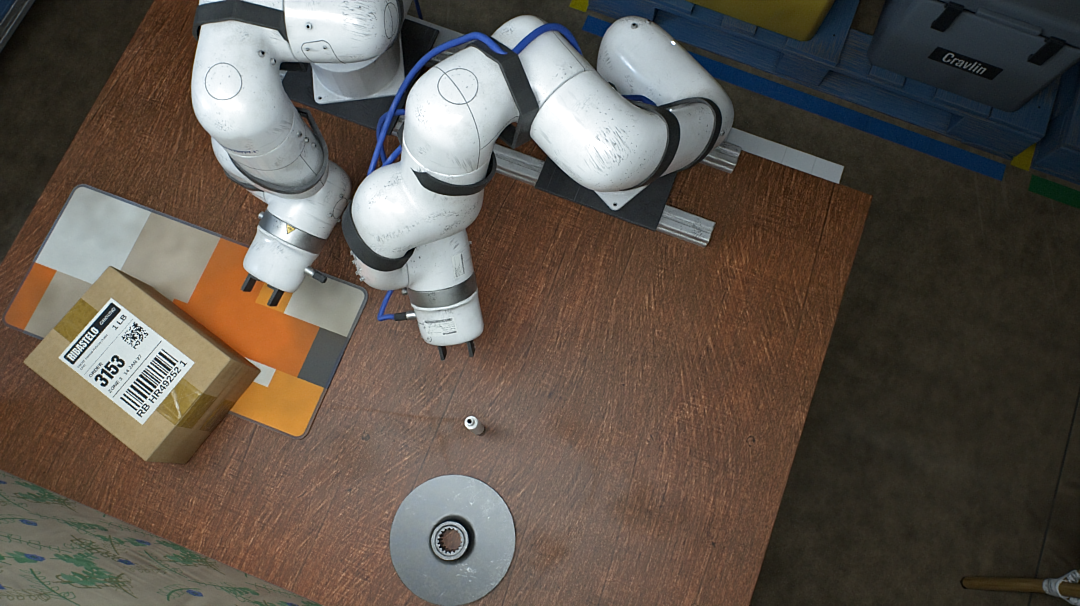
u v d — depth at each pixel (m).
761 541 0.971
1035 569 1.778
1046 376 1.886
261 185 0.780
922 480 1.825
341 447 0.997
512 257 1.060
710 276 1.054
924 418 1.860
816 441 1.846
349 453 0.995
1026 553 1.786
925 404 1.868
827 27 1.955
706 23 1.983
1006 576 1.774
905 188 2.002
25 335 1.030
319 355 1.022
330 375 1.015
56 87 2.061
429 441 0.999
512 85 0.609
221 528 0.972
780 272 1.056
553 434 1.002
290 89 1.079
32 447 0.995
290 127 0.717
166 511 0.977
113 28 2.104
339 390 1.015
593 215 1.075
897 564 1.779
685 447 0.999
